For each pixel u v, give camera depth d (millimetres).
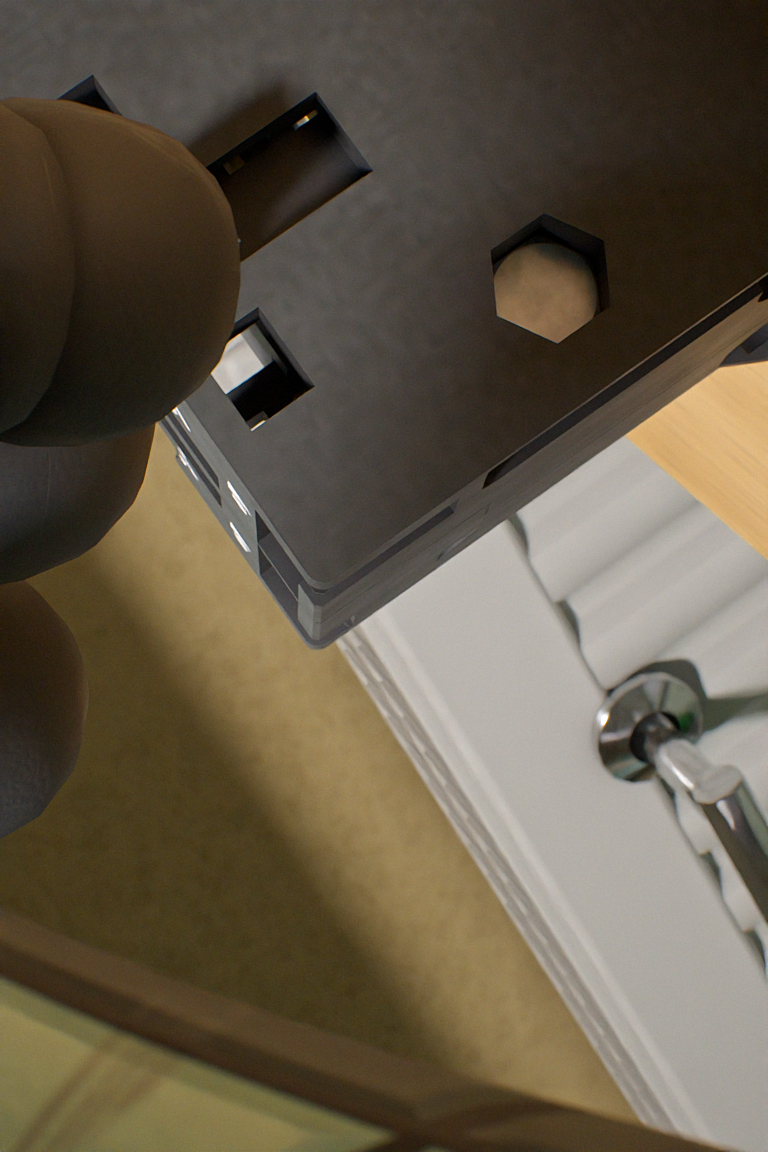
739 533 413
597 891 927
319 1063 57
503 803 902
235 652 1002
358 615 243
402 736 979
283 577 228
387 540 208
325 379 209
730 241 210
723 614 912
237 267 120
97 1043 56
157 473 967
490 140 211
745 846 860
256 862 1037
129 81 210
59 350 115
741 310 222
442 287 210
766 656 917
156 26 211
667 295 210
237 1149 54
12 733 149
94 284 115
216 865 1032
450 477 208
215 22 211
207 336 118
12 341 113
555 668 890
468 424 209
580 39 212
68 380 116
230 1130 54
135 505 968
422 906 1069
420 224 210
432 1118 56
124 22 211
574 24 212
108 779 1003
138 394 118
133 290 115
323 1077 57
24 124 115
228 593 993
